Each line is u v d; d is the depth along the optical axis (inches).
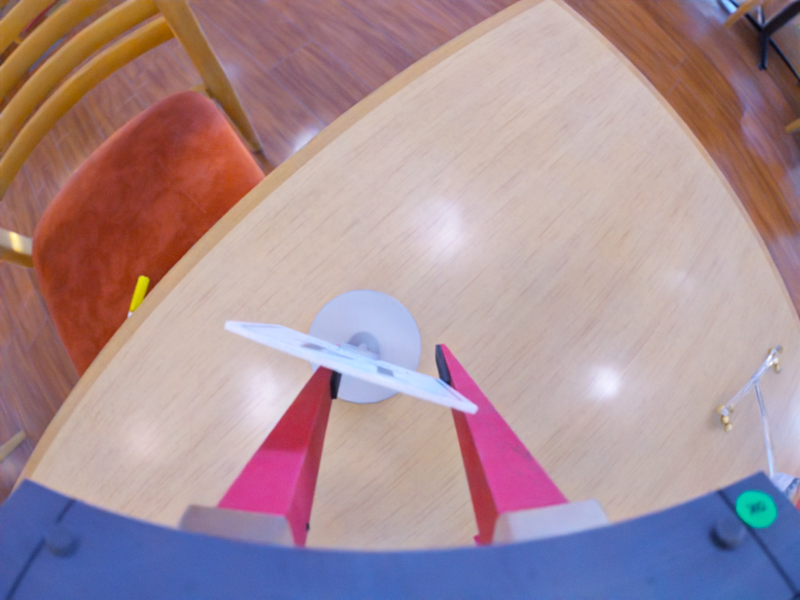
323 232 8.81
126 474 7.99
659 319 9.17
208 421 8.29
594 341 9.00
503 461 3.47
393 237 8.89
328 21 39.34
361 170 8.98
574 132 9.43
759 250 9.67
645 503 8.76
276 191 8.82
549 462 8.70
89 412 8.04
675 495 8.83
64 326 17.12
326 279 8.73
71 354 17.29
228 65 38.18
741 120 42.87
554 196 9.23
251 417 8.37
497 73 9.43
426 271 8.88
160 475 8.07
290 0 39.38
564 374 8.89
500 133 9.27
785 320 9.58
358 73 38.92
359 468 8.43
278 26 38.95
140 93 37.29
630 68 9.85
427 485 8.49
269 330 4.28
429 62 9.36
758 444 9.15
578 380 8.90
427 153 9.11
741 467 9.04
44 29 9.97
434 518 8.43
